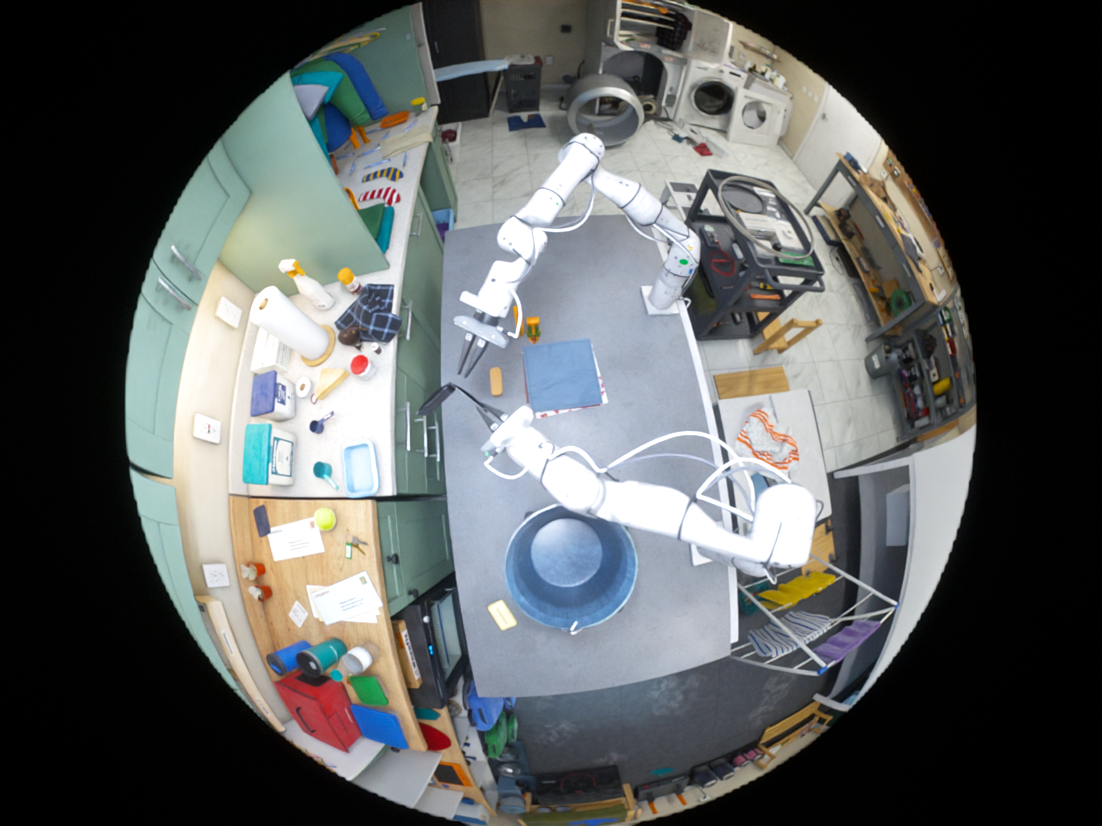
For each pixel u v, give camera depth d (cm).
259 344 87.1
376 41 69.8
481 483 103.2
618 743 129.3
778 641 108.1
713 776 92.5
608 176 75.8
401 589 92.9
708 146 246.8
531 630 91.1
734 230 119.7
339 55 40.3
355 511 81.1
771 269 111.5
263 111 27.1
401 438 100.2
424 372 131.4
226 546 64.9
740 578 156.9
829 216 207.7
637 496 46.6
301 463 84.2
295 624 70.5
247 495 81.8
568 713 137.4
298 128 40.7
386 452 85.4
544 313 118.1
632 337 115.8
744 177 123.1
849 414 180.9
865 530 138.1
